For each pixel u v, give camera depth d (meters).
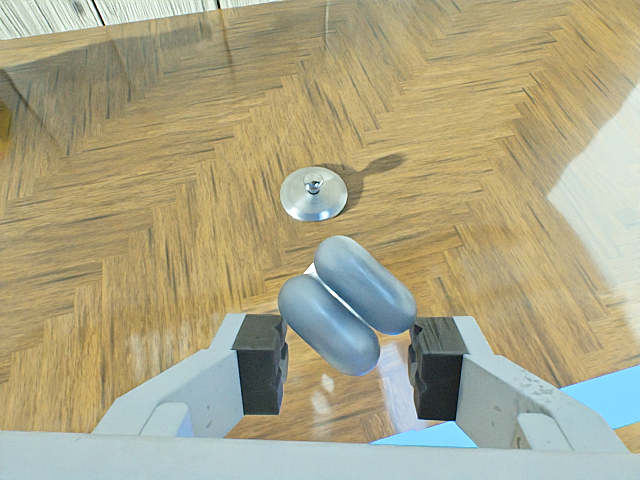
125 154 0.442
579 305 0.353
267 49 0.536
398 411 0.309
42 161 0.437
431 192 0.415
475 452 0.052
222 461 0.051
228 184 0.421
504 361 0.080
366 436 0.300
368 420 0.305
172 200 0.410
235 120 0.469
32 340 0.337
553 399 0.069
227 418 0.088
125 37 0.550
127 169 0.431
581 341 0.336
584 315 0.348
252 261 0.375
